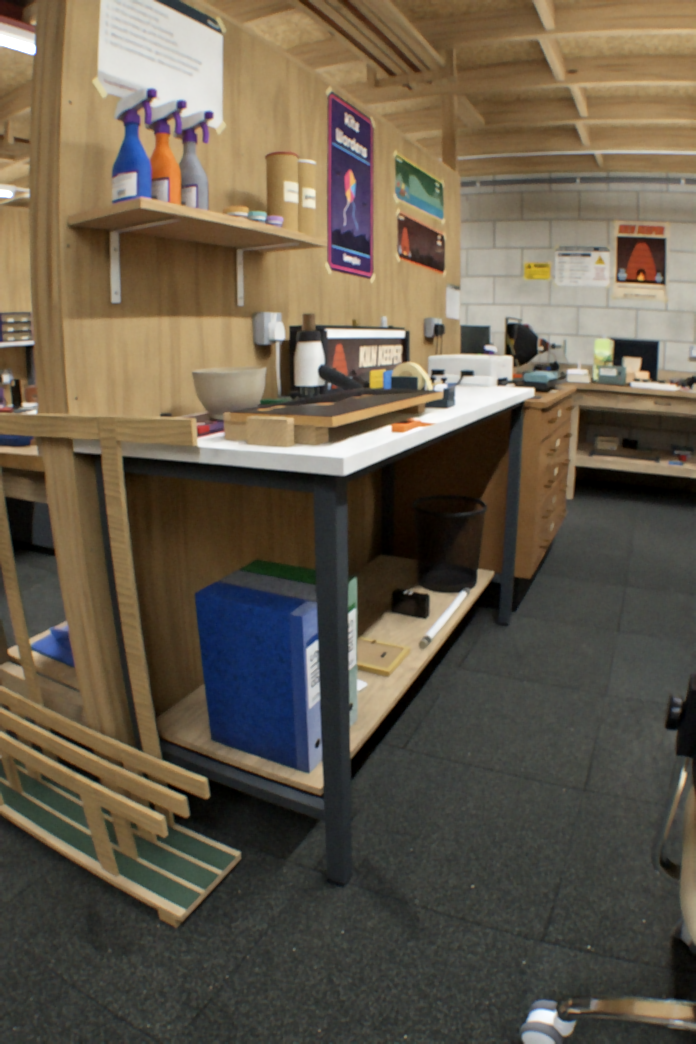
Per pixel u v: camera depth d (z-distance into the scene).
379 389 1.473
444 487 2.521
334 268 2.024
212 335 1.523
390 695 1.559
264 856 1.293
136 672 1.204
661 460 4.141
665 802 0.647
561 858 1.260
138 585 1.396
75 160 1.056
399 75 2.522
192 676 1.608
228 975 0.984
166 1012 0.894
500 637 2.330
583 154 4.205
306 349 1.647
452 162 3.042
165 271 1.340
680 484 4.581
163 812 1.303
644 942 1.011
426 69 2.444
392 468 2.487
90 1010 0.876
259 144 1.563
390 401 1.200
